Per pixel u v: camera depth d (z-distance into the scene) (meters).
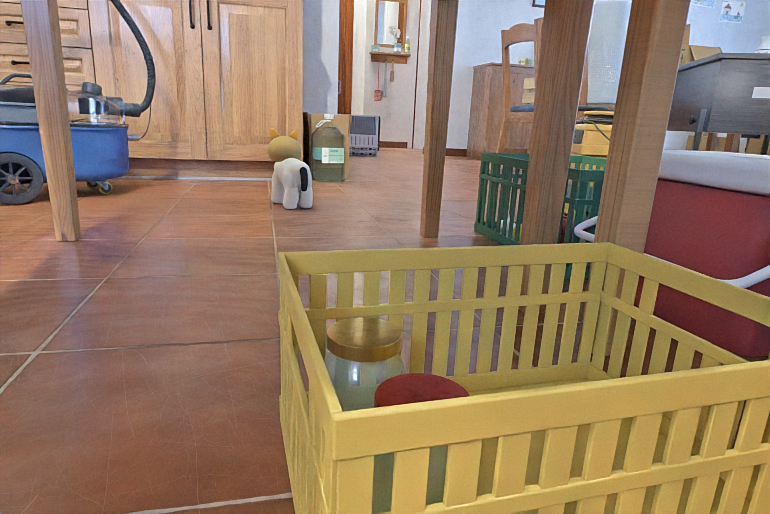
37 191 1.680
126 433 0.519
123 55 2.210
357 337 0.463
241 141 2.422
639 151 0.664
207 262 1.120
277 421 0.551
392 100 5.863
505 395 0.257
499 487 0.272
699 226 0.810
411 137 6.031
